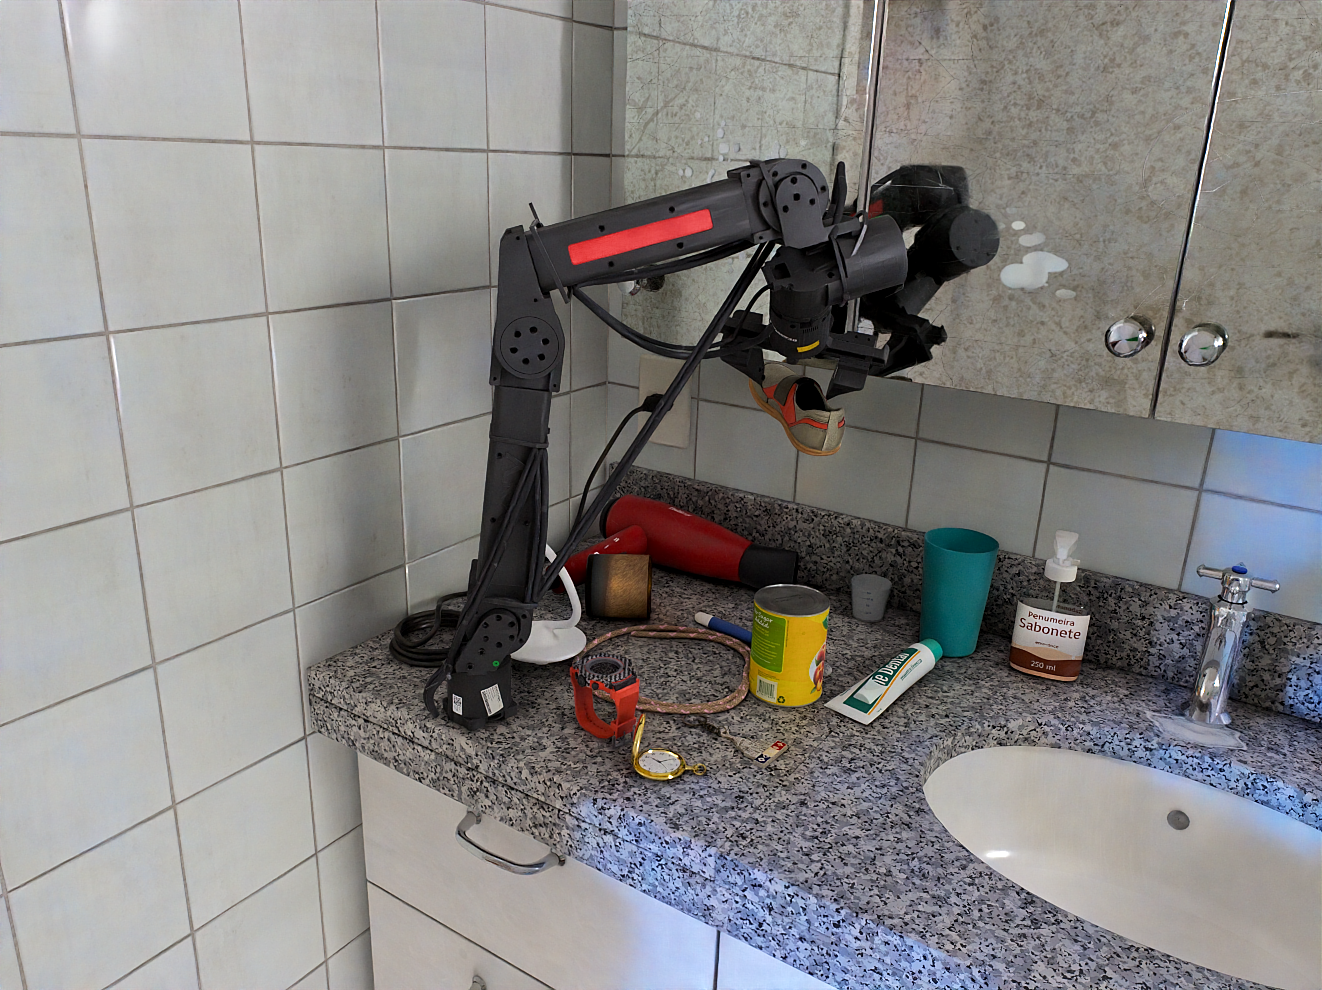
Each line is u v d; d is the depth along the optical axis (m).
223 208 0.893
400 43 1.015
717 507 1.354
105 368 0.834
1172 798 0.984
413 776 0.994
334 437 1.047
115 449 0.856
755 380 1.042
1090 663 1.124
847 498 1.268
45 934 0.893
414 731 0.975
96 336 0.824
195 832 1.004
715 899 0.809
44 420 0.802
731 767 0.907
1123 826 1.010
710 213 0.837
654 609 1.217
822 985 0.835
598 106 1.292
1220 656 0.904
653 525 1.304
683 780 0.885
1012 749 1.019
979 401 1.145
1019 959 0.699
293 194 0.948
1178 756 0.968
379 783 1.117
